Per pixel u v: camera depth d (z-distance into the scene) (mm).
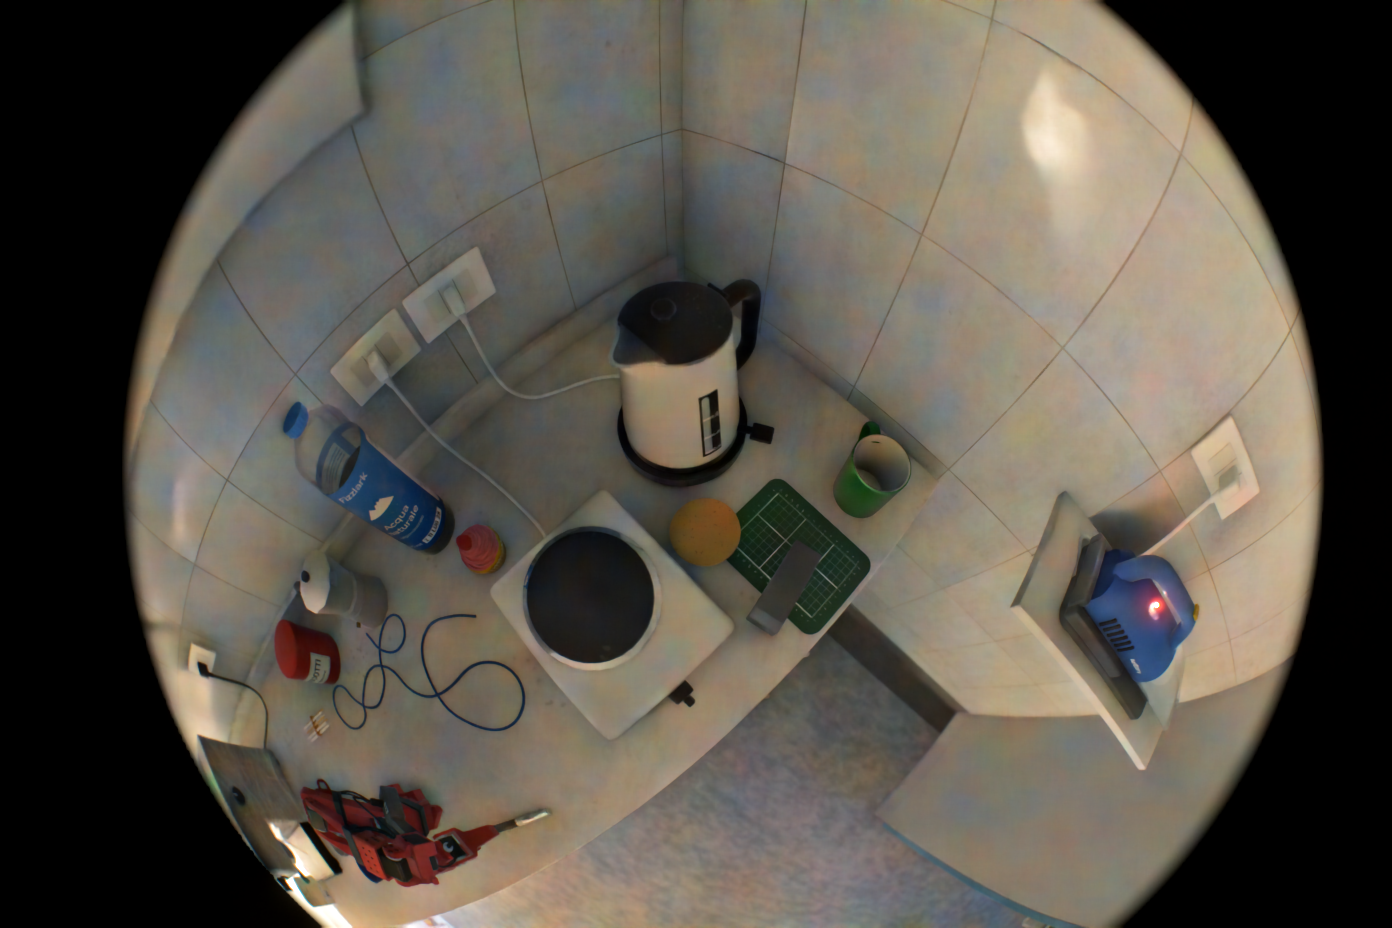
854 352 595
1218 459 169
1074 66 85
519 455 574
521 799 369
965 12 116
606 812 376
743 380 642
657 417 454
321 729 334
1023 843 407
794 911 839
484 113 268
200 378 120
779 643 483
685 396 424
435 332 436
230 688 209
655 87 389
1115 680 289
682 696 408
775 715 1212
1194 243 103
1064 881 198
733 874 933
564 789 385
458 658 444
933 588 841
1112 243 197
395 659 427
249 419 228
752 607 501
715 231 622
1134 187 133
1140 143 90
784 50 283
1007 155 228
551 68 271
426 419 522
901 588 958
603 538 457
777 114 373
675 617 434
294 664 290
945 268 384
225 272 100
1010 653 731
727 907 854
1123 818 205
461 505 536
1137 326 222
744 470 578
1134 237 169
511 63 231
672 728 433
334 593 342
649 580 440
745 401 625
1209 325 131
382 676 411
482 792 364
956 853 557
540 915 739
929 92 231
